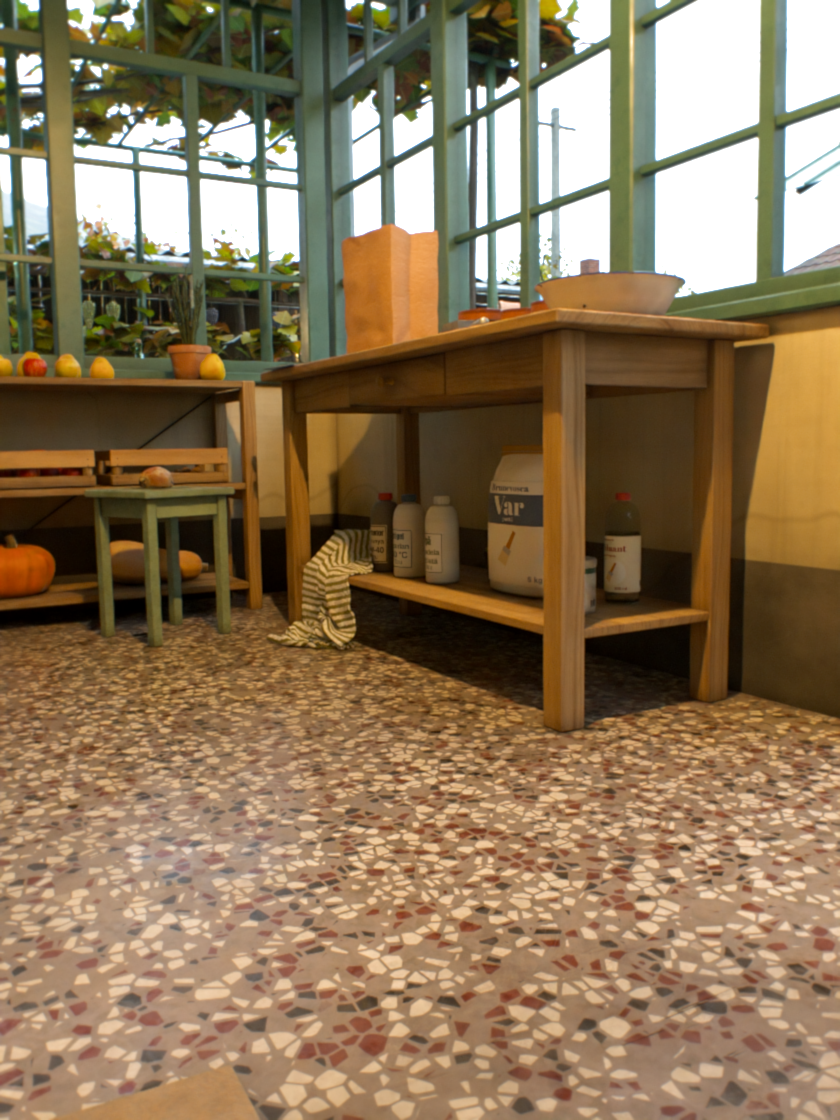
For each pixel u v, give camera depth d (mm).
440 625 3043
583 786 1569
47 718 2023
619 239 2426
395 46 3364
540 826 1405
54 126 3289
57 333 3365
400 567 2658
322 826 1418
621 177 2402
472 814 1456
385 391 2422
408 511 2637
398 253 2586
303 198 3786
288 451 2963
